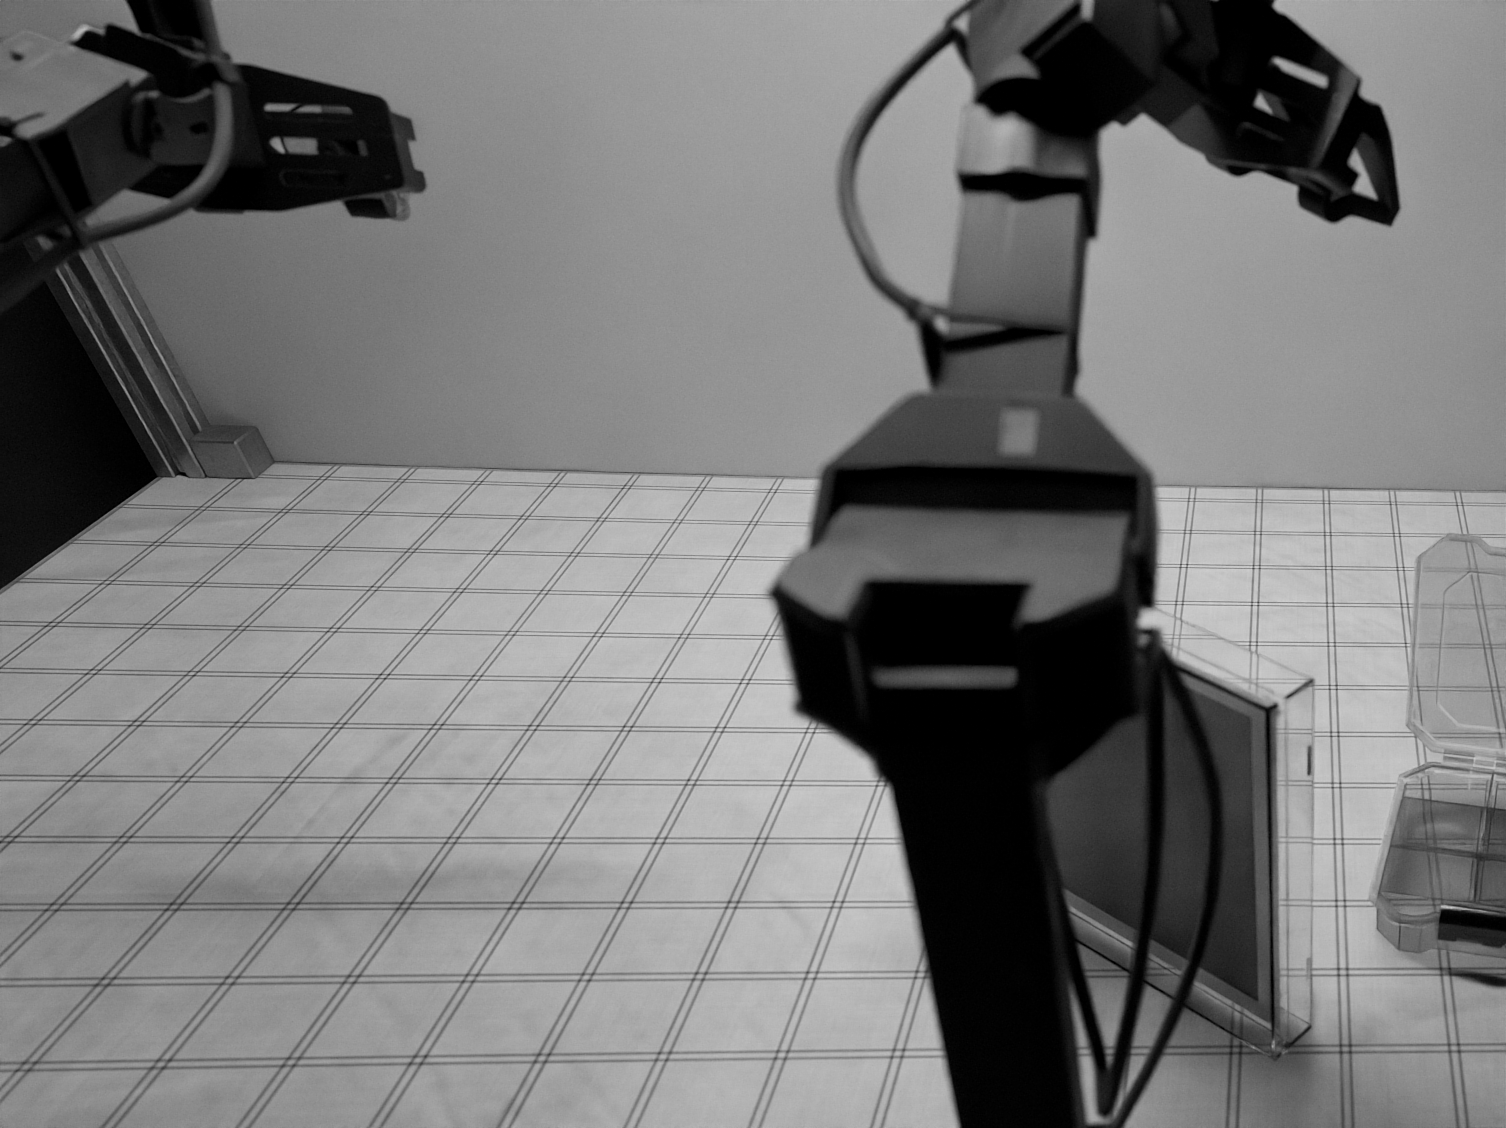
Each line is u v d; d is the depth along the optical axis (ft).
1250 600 4.210
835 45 3.928
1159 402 4.576
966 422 1.507
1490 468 4.762
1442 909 2.983
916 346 4.438
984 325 1.589
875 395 4.530
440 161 4.081
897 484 1.490
